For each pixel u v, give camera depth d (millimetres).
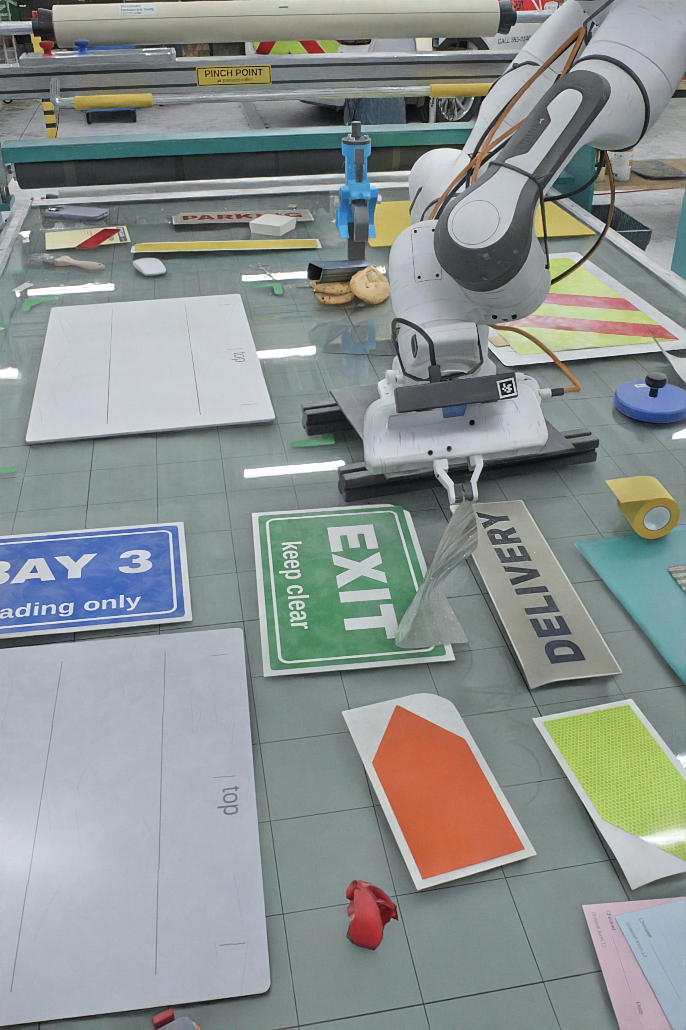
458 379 956
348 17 2535
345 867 842
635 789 893
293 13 2509
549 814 892
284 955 770
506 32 2651
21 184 2540
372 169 2697
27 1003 720
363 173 2084
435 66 2573
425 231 1047
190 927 777
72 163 2529
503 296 989
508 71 1190
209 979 738
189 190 2852
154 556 1221
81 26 2430
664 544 1250
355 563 1200
